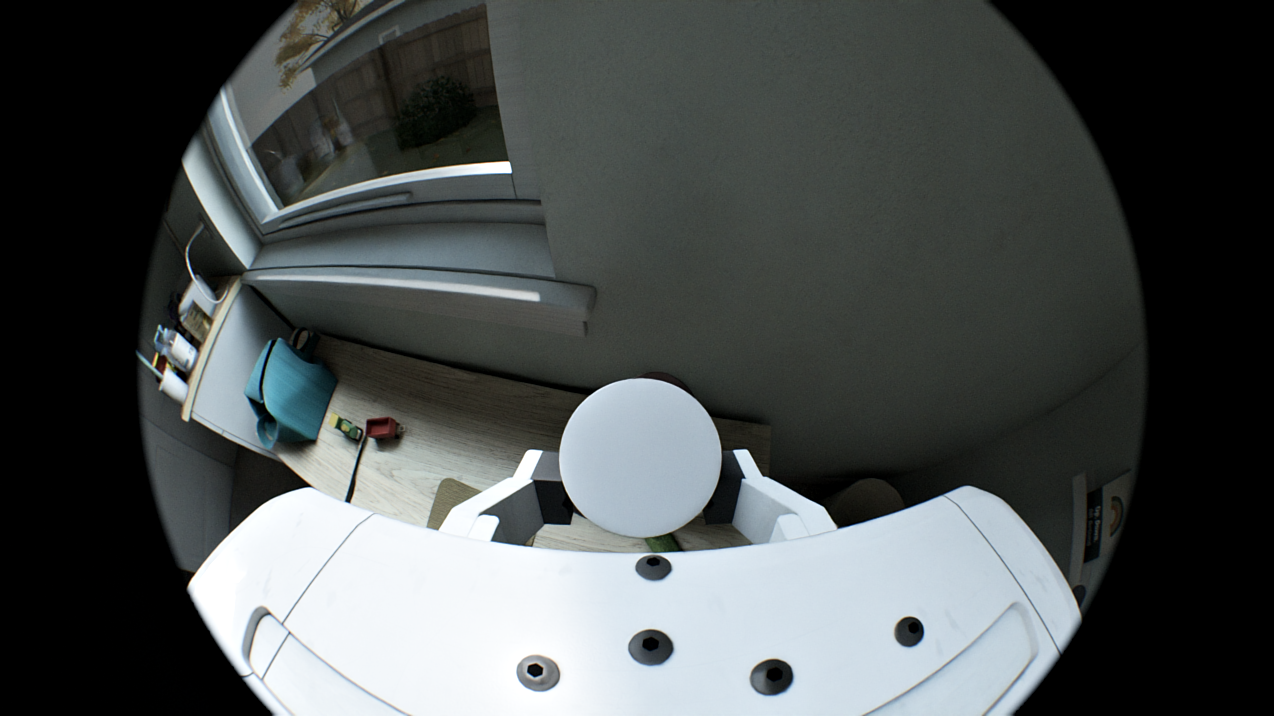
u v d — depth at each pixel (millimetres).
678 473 74
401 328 490
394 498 439
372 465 458
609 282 317
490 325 432
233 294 314
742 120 151
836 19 70
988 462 532
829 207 191
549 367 529
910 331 281
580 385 577
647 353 434
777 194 195
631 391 78
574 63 128
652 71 131
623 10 94
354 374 536
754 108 142
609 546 453
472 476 481
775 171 179
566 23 102
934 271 202
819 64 102
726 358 412
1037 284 140
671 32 106
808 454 775
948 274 197
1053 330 164
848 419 529
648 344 413
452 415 525
